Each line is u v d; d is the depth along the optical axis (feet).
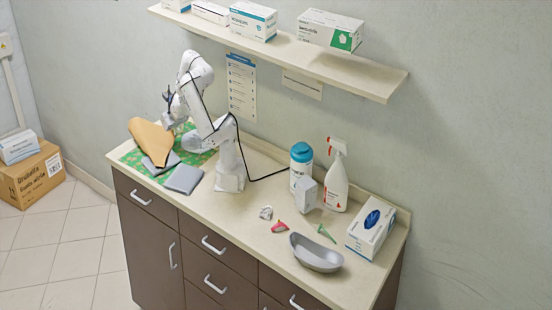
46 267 9.742
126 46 8.766
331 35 5.365
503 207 5.439
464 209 5.738
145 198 7.189
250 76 7.103
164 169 7.014
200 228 6.567
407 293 6.745
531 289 5.598
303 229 6.173
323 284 5.487
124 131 9.874
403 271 6.646
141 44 8.472
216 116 7.928
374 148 6.203
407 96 5.655
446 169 5.690
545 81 4.731
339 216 6.389
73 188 11.656
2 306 9.034
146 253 7.796
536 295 5.589
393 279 6.227
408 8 5.277
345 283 5.510
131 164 7.168
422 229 6.203
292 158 6.454
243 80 7.224
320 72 5.473
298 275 5.577
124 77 9.166
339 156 6.144
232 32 6.322
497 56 4.906
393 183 6.219
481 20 4.875
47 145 11.556
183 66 6.431
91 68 9.764
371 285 5.503
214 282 6.837
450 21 5.058
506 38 4.798
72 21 9.557
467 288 6.113
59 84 10.814
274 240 6.004
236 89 7.388
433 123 5.580
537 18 4.583
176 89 6.702
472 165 5.479
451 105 5.373
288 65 5.669
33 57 11.084
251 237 6.035
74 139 11.344
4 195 11.131
